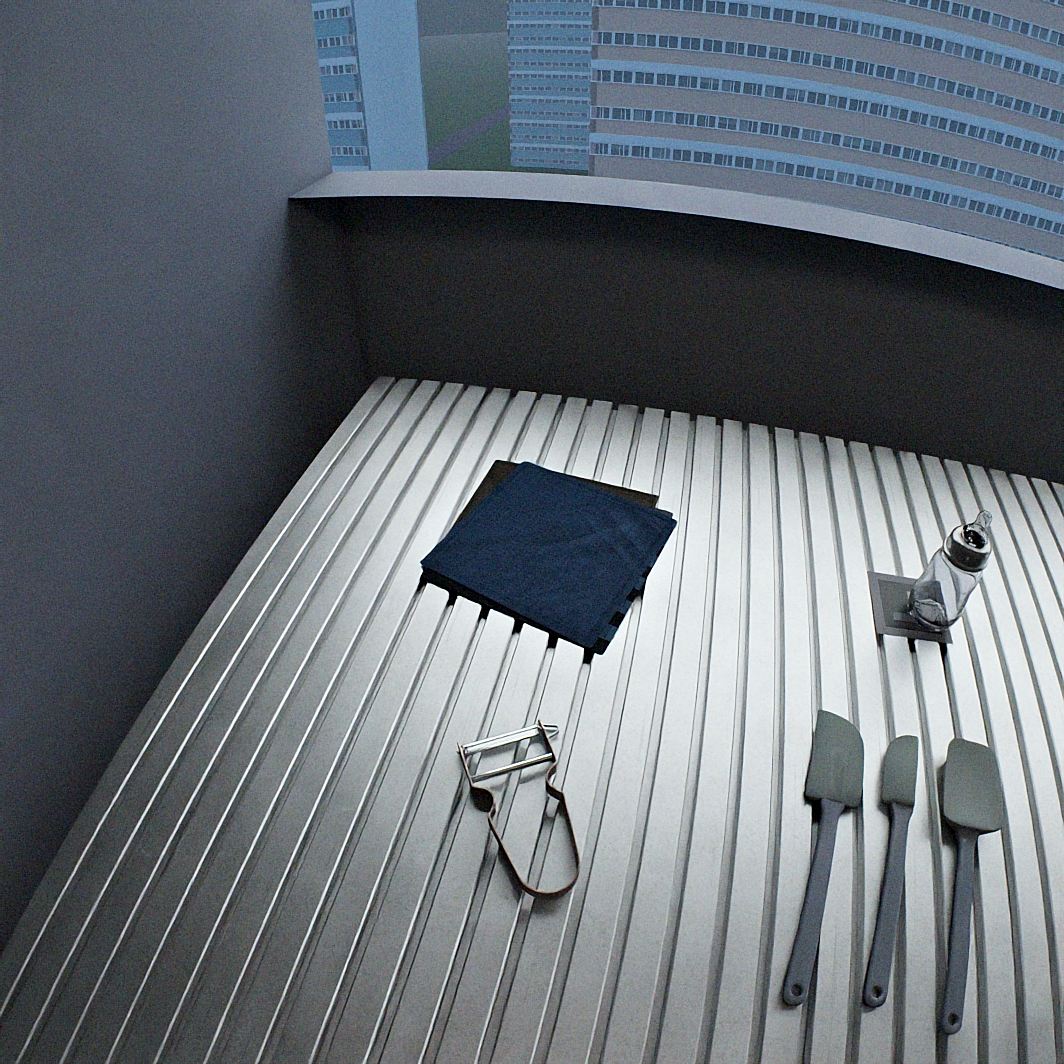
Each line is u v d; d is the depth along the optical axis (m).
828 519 0.743
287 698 0.591
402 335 1.220
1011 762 0.506
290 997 0.410
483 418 0.895
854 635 0.622
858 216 0.840
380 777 0.544
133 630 0.763
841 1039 0.365
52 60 0.460
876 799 0.498
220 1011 0.389
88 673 0.689
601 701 0.582
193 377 0.803
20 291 0.514
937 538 0.717
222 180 0.761
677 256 0.990
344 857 0.490
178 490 0.815
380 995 0.405
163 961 0.421
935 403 1.027
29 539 0.583
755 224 0.920
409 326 1.203
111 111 0.553
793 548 0.711
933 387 1.009
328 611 0.661
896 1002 0.387
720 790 0.516
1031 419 0.983
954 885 0.435
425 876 0.471
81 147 0.532
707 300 1.028
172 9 0.577
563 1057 0.374
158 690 0.590
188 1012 0.394
